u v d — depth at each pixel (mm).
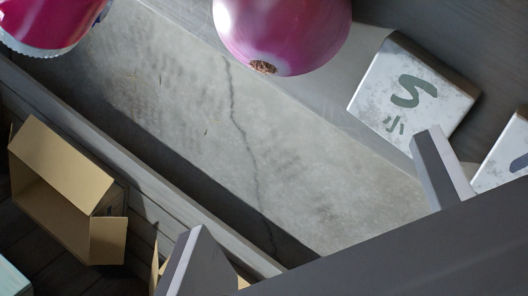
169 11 469
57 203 2015
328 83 417
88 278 2093
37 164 1788
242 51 349
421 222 101
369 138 420
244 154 1724
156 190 1757
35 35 337
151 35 1707
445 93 354
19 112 2005
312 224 1705
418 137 159
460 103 352
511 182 98
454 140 383
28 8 320
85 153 1870
